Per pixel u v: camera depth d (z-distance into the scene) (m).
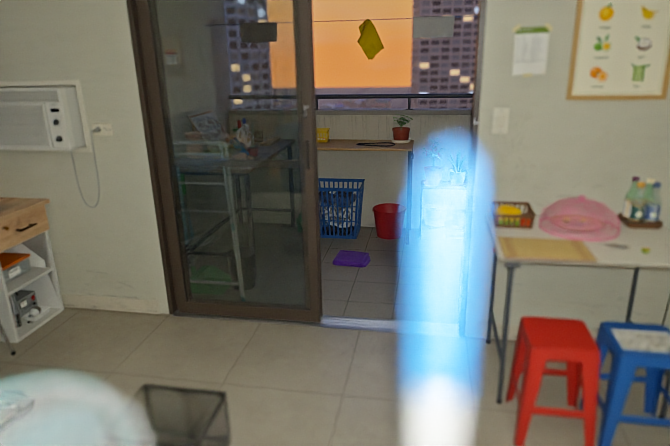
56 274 3.234
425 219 0.296
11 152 3.064
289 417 2.295
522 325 2.167
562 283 2.713
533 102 2.459
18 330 3.044
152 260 3.126
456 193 0.281
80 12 2.719
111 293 3.259
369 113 4.385
